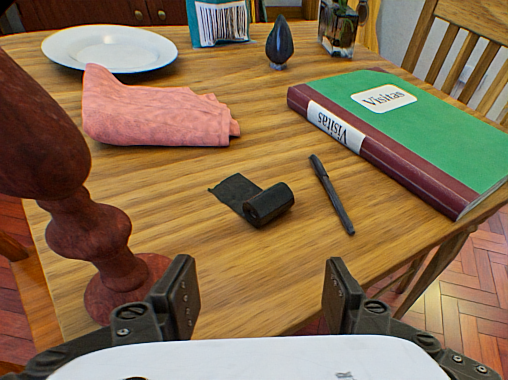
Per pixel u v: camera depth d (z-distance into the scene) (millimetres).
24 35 464
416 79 586
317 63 566
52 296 223
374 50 1980
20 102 109
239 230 286
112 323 84
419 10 1754
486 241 1457
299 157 372
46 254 242
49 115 118
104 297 210
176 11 1229
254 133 391
